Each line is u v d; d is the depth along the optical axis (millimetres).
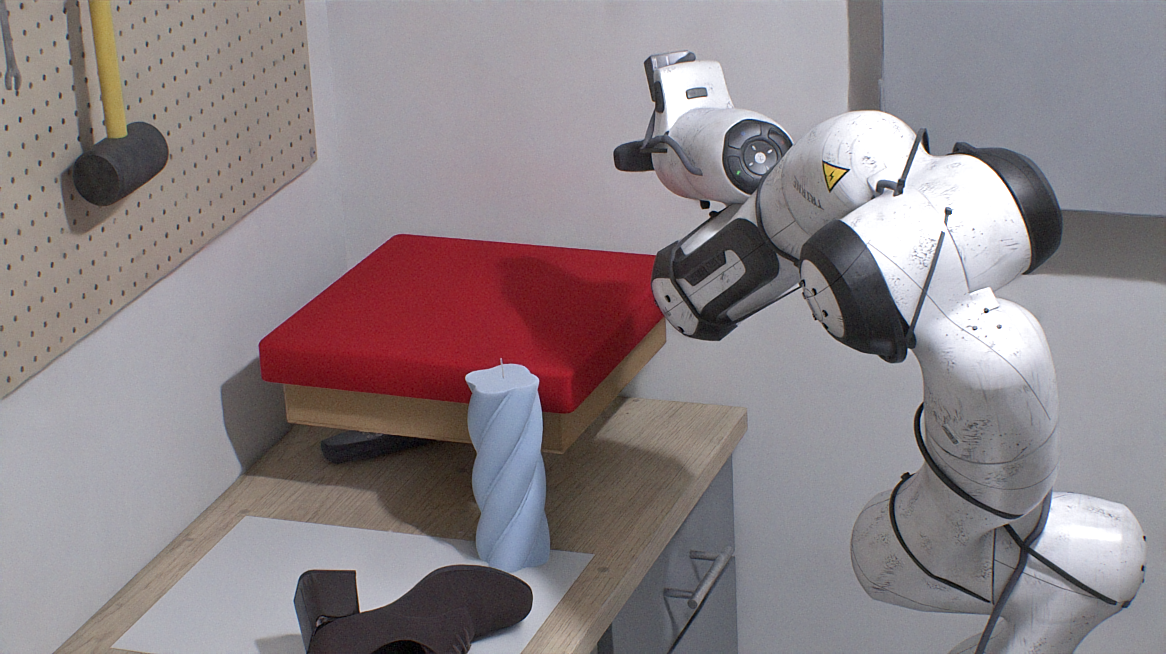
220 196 2947
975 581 2352
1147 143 2844
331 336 2947
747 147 2500
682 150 2557
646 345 3086
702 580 3028
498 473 2800
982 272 2178
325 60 3226
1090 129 2859
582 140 3170
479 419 2780
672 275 2528
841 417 3191
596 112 3151
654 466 3062
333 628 2582
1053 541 2338
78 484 2749
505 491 2798
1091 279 3026
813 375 3183
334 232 3291
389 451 3127
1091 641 3190
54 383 2688
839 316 2171
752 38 3055
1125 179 2866
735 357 3208
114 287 2736
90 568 2785
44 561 2695
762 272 2393
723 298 2473
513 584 2687
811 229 2319
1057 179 2892
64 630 2743
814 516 3250
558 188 3203
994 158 2202
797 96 3063
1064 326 3057
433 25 3179
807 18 3025
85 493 2764
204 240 2914
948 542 2315
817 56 3037
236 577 2853
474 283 3074
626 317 2962
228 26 2925
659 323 3120
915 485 2344
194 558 2902
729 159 2498
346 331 2958
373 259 3164
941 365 2181
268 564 2878
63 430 2712
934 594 2370
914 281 2159
